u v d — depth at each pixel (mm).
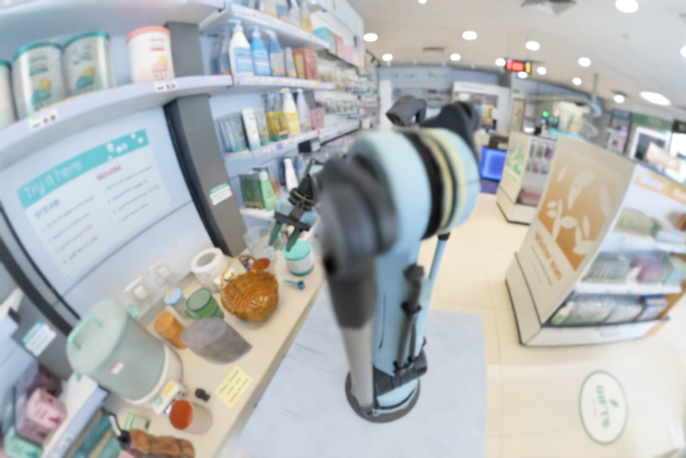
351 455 219
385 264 116
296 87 934
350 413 296
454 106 100
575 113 3926
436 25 2148
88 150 264
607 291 528
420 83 5614
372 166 88
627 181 333
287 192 1015
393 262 112
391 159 79
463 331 427
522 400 662
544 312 826
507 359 935
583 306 682
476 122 102
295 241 483
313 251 1584
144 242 485
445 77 5199
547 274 894
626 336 491
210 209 673
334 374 376
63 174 202
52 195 176
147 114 422
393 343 155
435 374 348
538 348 910
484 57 3312
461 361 360
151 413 226
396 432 252
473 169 89
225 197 724
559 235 832
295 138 881
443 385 321
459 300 1459
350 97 2053
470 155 90
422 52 3716
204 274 570
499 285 1500
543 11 882
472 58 3607
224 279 601
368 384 111
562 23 902
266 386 434
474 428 222
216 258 615
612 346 578
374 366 197
